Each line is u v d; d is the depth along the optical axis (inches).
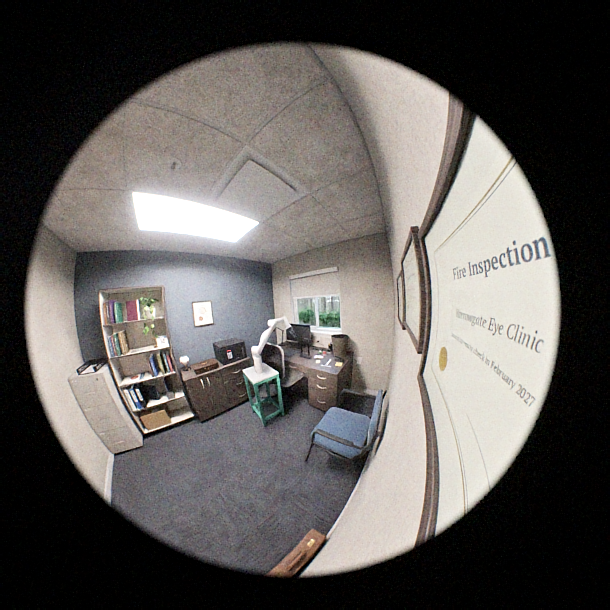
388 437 13.82
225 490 17.71
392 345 57.98
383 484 5.13
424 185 3.96
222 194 27.89
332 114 8.26
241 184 25.86
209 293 72.15
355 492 14.84
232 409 62.42
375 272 60.93
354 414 38.34
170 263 53.06
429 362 6.28
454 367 3.07
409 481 2.38
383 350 61.27
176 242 46.32
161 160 10.18
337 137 13.21
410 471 3.00
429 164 2.40
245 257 88.01
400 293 26.79
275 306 112.81
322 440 29.80
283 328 109.22
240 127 10.18
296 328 91.77
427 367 6.49
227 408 59.84
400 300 27.47
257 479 24.26
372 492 6.02
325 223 51.16
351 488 18.29
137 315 36.71
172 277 54.65
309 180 26.92
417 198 5.80
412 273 12.25
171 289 54.60
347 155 17.51
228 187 25.82
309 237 65.49
